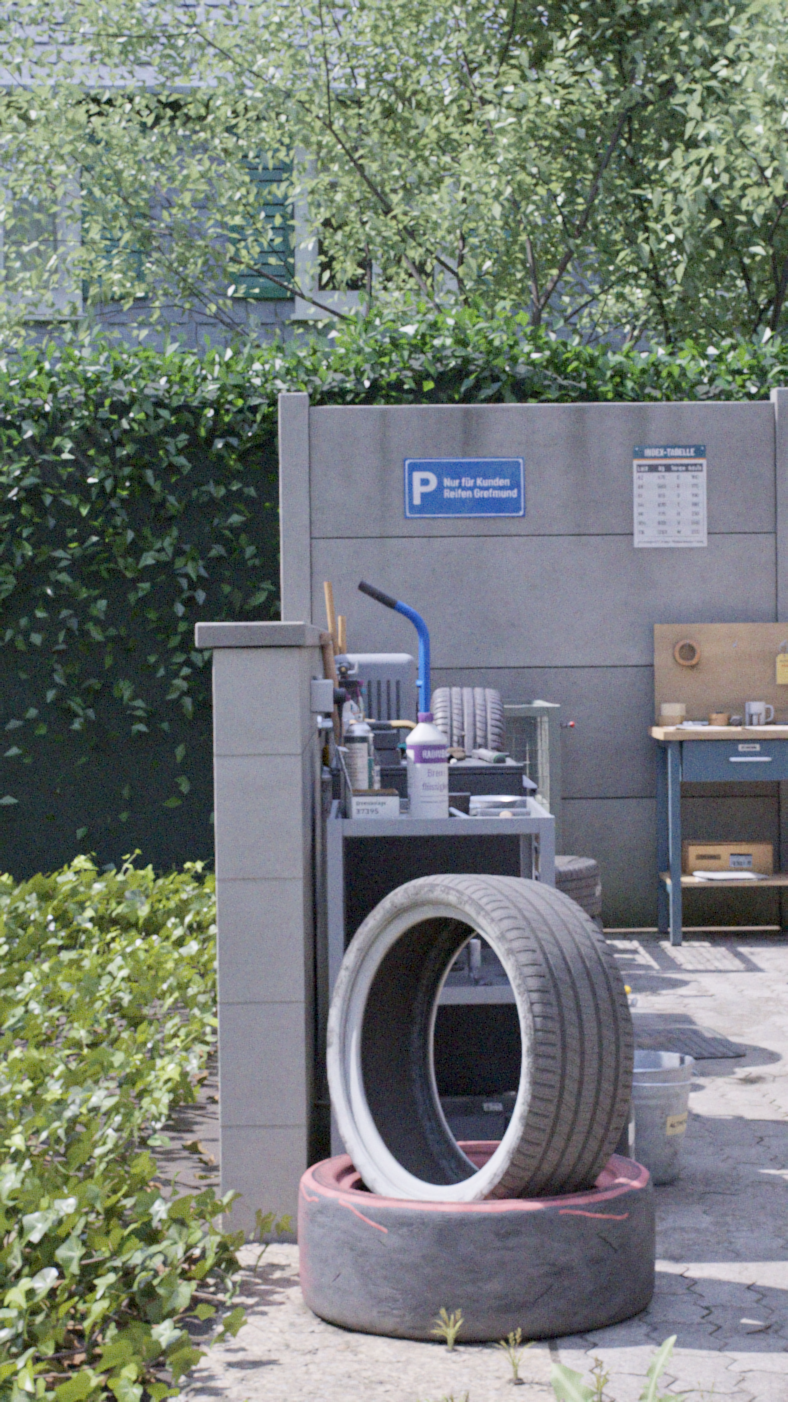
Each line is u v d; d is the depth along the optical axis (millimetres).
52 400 12509
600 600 11390
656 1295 5065
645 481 11379
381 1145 5096
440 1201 4763
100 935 10603
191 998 8302
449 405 11364
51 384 12740
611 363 12768
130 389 12781
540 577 11383
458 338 12961
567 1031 4759
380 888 6407
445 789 5813
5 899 10636
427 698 9532
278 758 5551
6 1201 5113
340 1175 5096
